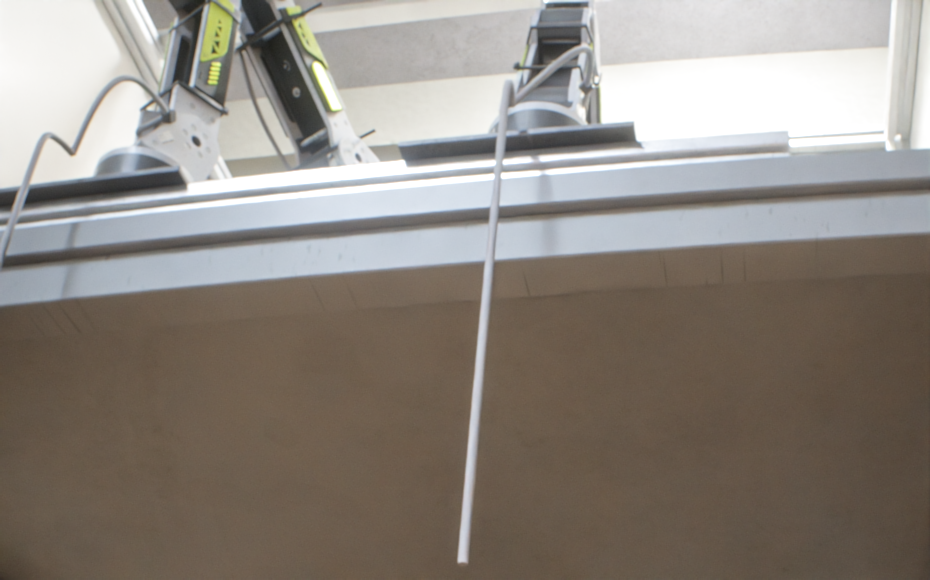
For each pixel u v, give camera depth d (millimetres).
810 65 2744
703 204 911
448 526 1358
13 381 1133
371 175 975
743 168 908
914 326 1032
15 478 1289
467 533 729
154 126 1182
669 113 2725
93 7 1835
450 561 1431
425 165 972
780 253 896
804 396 1126
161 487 1299
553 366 1098
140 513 1350
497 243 920
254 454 1238
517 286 937
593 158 952
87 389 1143
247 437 1211
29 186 1009
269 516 1349
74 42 1781
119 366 1110
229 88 2896
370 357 1092
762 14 2679
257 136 2861
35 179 1681
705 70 2776
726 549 1387
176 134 1125
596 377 1111
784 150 937
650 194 909
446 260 919
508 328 1052
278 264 942
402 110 2837
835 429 1172
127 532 1389
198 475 1276
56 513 1354
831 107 2676
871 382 1104
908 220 879
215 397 1151
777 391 1121
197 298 956
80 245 970
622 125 942
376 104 2858
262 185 988
